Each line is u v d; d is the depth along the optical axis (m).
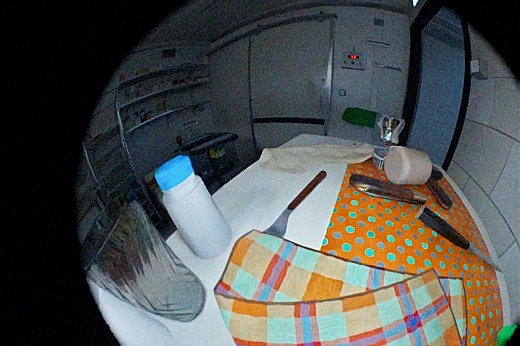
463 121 0.300
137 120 0.552
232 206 0.204
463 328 0.054
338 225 0.184
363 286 0.121
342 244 0.162
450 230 0.151
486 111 0.157
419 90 0.863
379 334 0.081
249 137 1.952
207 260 0.131
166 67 0.542
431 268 0.126
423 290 0.107
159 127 1.006
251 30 0.775
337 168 0.310
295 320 0.095
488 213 0.200
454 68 0.484
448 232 0.151
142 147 0.850
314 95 1.282
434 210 0.213
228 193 0.229
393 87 1.023
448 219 0.194
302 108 1.414
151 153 1.023
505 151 0.120
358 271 0.134
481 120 0.196
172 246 0.133
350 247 0.158
